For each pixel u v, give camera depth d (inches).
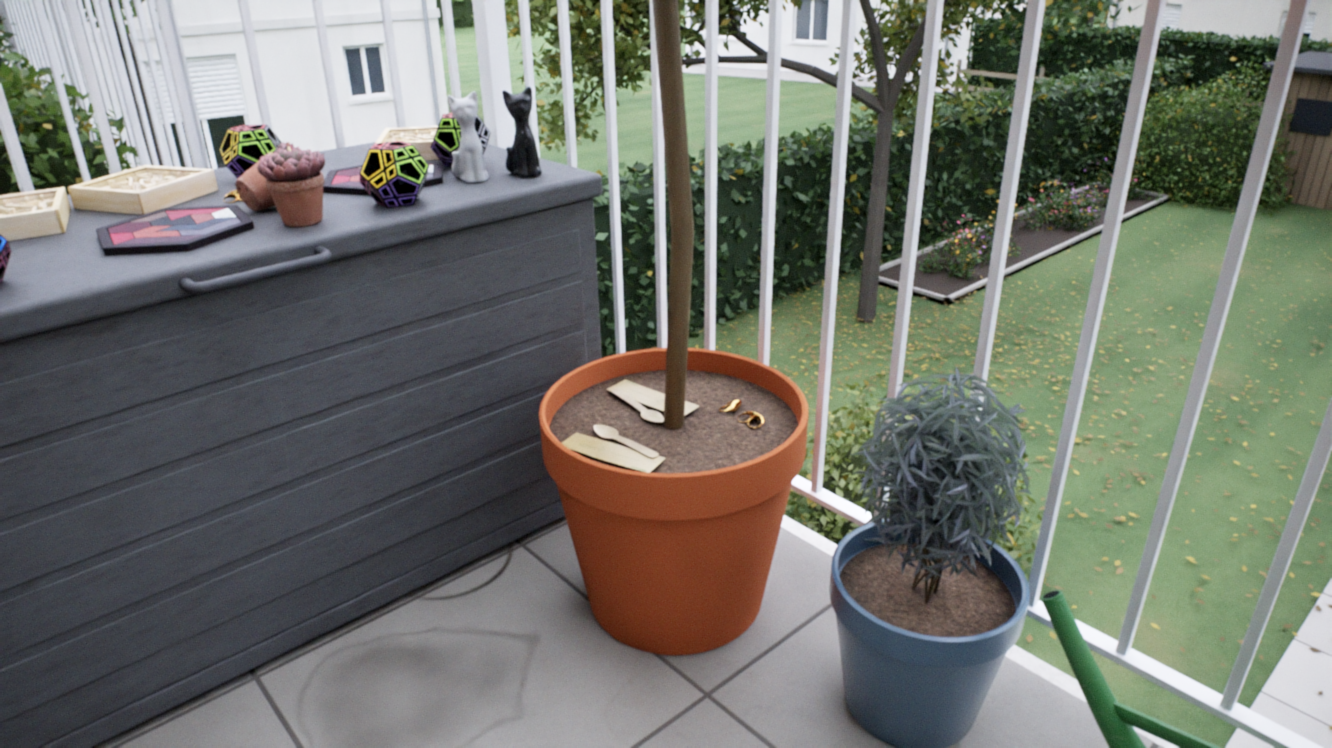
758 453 40.75
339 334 40.07
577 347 50.01
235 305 36.60
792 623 45.79
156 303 34.11
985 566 39.81
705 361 48.38
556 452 39.71
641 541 39.43
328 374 40.33
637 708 40.87
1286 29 26.75
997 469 34.43
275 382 38.75
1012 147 34.72
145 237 36.95
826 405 47.24
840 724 39.79
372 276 40.35
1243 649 33.73
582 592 48.34
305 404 40.04
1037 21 32.52
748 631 45.33
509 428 48.58
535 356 48.18
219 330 36.39
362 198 43.10
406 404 43.65
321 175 38.64
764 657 43.65
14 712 35.56
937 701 36.17
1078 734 38.91
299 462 40.75
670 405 42.35
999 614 36.96
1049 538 39.04
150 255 35.74
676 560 39.85
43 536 34.26
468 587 48.80
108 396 34.29
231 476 38.75
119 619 37.42
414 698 41.59
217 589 39.99
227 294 36.24
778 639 44.76
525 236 45.32
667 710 40.73
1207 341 31.39
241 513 39.62
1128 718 31.23
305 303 38.52
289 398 39.43
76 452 34.13
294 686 42.34
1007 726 39.43
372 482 43.77
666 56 35.37
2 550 33.41
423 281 42.09
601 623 45.45
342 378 40.87
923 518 32.98
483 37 59.73
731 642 44.63
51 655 35.88
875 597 38.10
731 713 40.54
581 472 38.61
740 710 40.65
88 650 36.86
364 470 43.24
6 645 34.56
